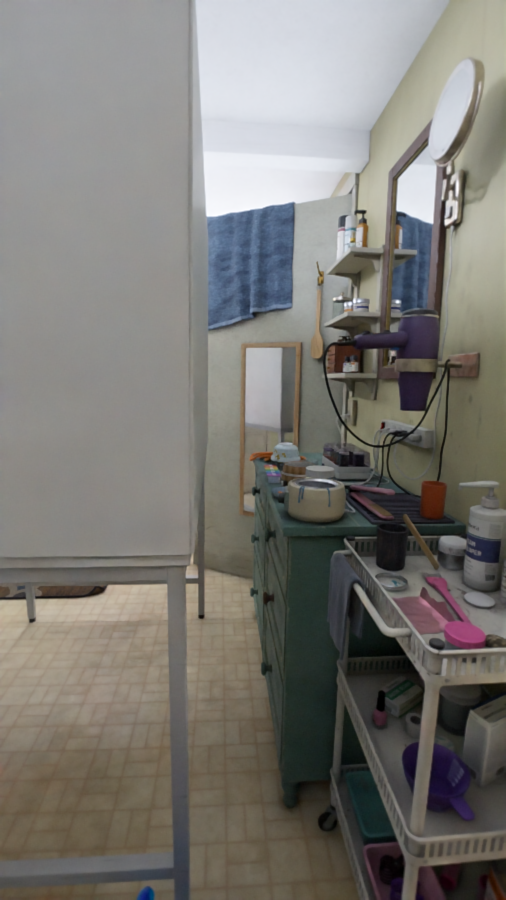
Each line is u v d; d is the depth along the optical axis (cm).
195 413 75.3
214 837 108.3
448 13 113.7
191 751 134.4
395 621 69.6
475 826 68.6
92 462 67.1
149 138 60.5
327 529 101.7
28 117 58.8
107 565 70.5
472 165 104.0
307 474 122.2
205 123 170.7
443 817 70.2
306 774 113.5
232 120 170.7
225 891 96.3
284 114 166.2
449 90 94.9
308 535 101.6
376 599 78.0
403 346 103.9
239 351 236.4
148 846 105.7
